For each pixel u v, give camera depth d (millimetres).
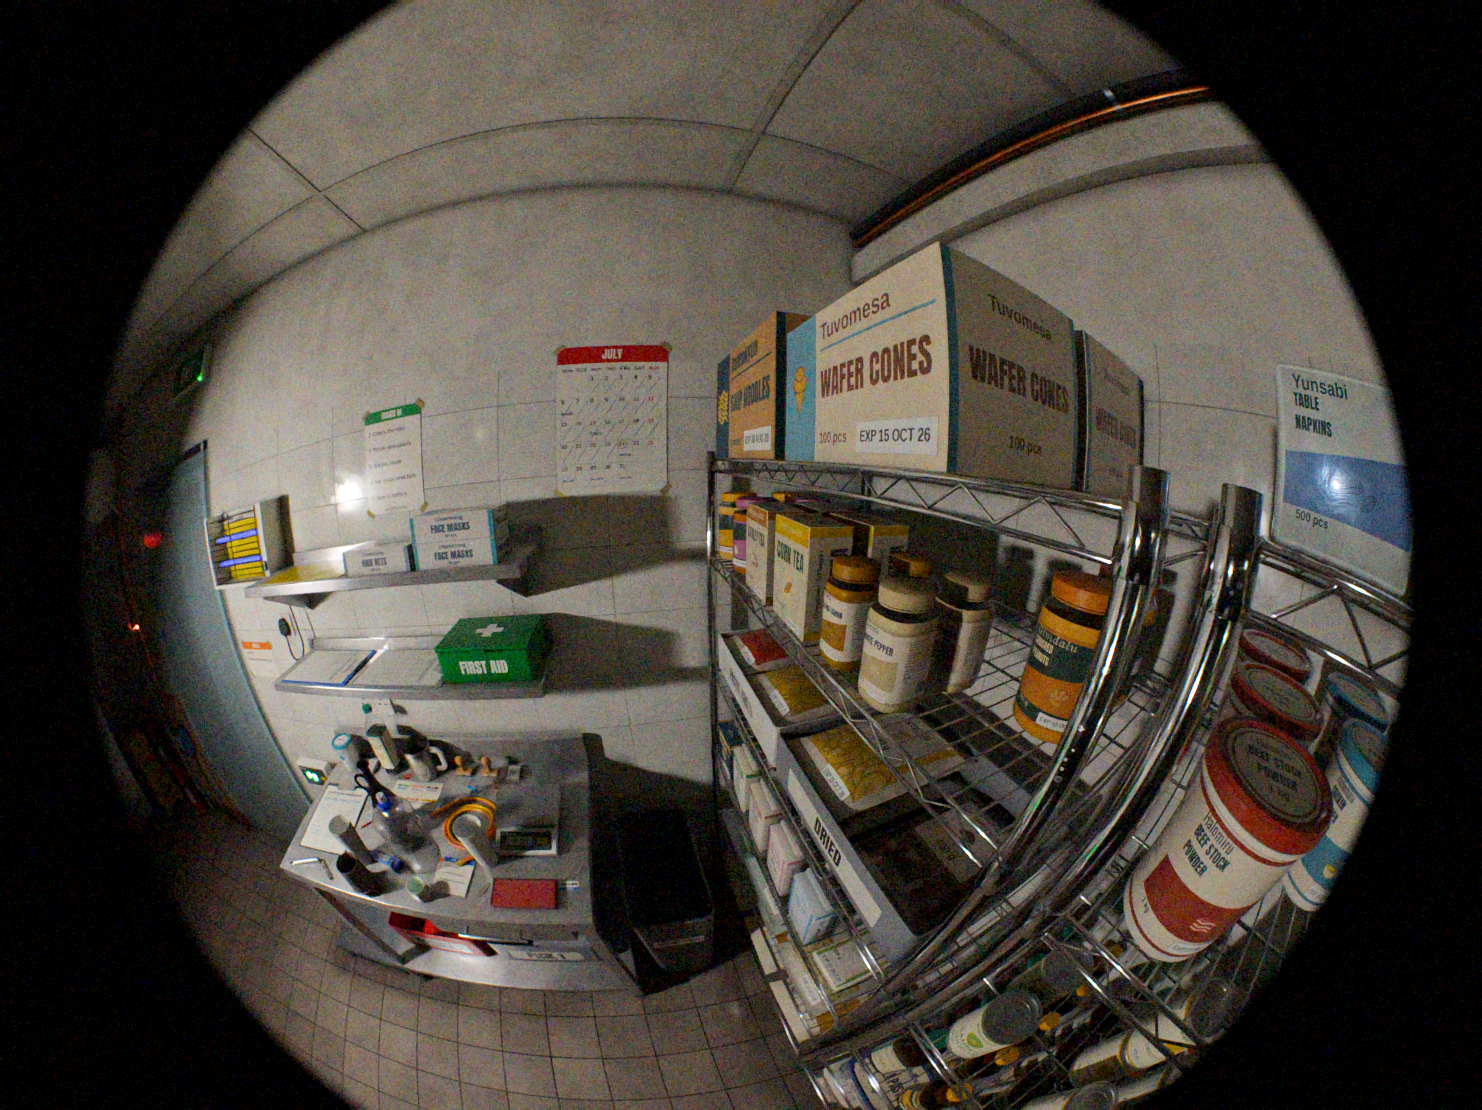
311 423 634
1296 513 69
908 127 459
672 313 926
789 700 786
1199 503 308
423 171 395
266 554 578
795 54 280
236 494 527
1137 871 119
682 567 1131
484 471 890
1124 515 132
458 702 1013
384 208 448
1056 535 597
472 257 691
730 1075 541
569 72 267
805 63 304
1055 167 295
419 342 719
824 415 455
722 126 529
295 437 616
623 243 821
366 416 714
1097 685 147
